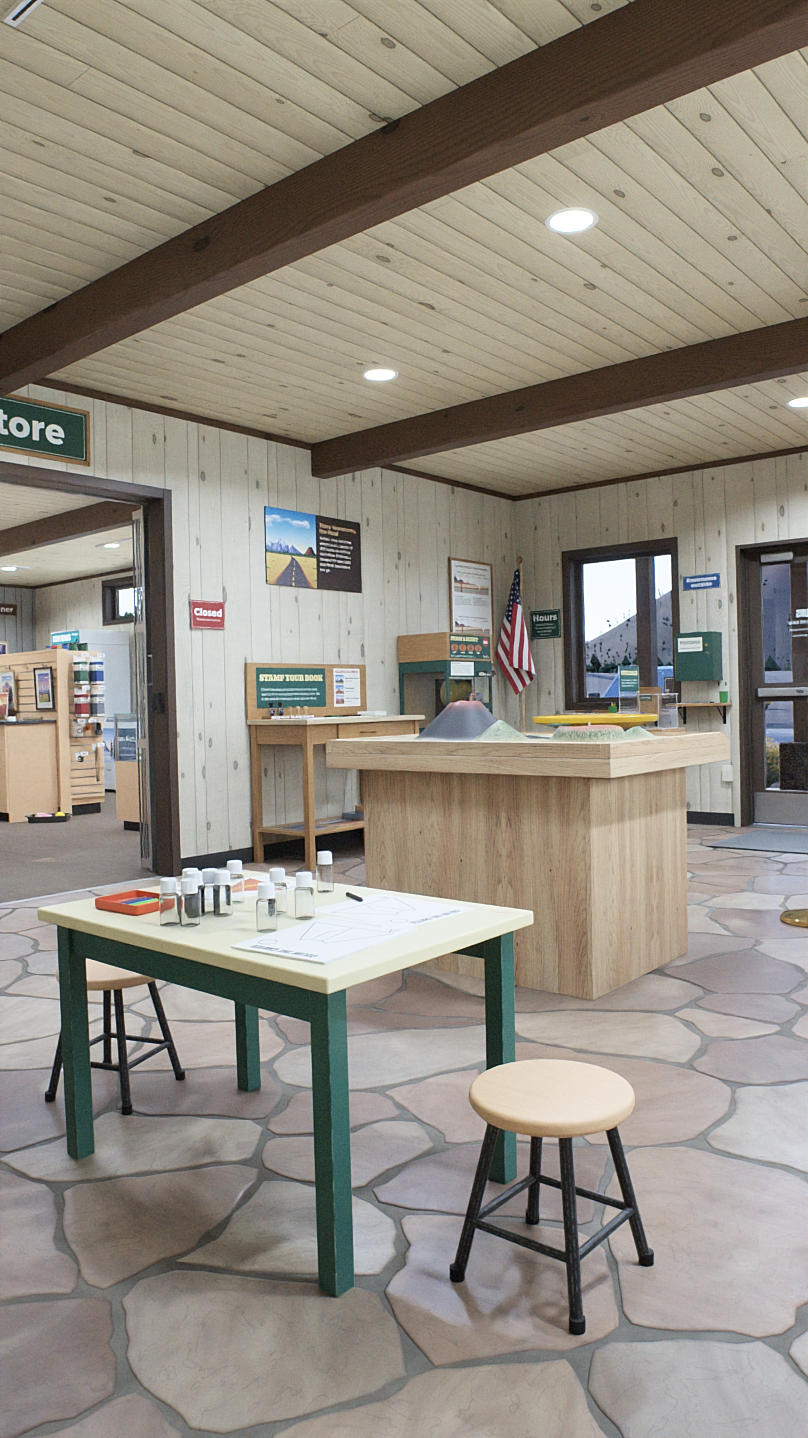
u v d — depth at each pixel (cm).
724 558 726.6
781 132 294.3
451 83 269.4
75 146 294.6
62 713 891.4
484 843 345.0
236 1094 247.1
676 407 589.9
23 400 497.8
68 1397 134.7
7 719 951.8
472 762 337.6
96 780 920.8
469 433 573.3
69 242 358.3
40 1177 202.6
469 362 504.7
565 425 626.8
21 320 430.3
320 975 155.6
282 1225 182.8
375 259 382.1
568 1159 153.7
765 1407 129.3
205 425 590.9
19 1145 218.0
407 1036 288.5
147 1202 192.0
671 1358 140.9
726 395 566.5
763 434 653.6
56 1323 152.3
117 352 475.4
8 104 270.9
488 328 457.9
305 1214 186.8
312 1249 174.3
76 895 517.2
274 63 258.3
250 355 486.3
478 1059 268.3
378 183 292.0
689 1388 134.1
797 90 272.3
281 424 610.4
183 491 578.3
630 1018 298.9
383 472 715.6
